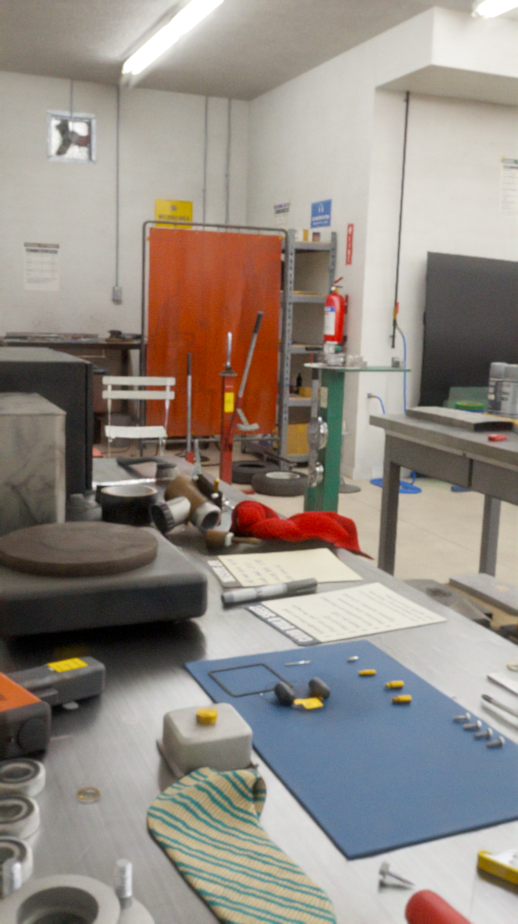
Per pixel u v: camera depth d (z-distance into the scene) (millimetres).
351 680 875
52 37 6455
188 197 8234
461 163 6566
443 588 3381
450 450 2965
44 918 488
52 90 7643
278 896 552
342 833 621
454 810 655
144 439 7696
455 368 6599
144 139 7998
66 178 7805
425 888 570
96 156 7868
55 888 492
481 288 6638
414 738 762
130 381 5368
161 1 5595
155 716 792
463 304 6587
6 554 1001
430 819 642
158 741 740
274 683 862
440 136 6465
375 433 6674
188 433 5818
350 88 6526
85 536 1081
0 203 7638
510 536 5143
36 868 577
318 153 7033
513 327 6765
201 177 8248
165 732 727
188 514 1413
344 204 6668
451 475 3014
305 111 7221
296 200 7431
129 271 8144
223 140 8267
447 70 5714
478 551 4801
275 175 7806
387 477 3401
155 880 569
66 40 6519
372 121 6253
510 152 6705
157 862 587
